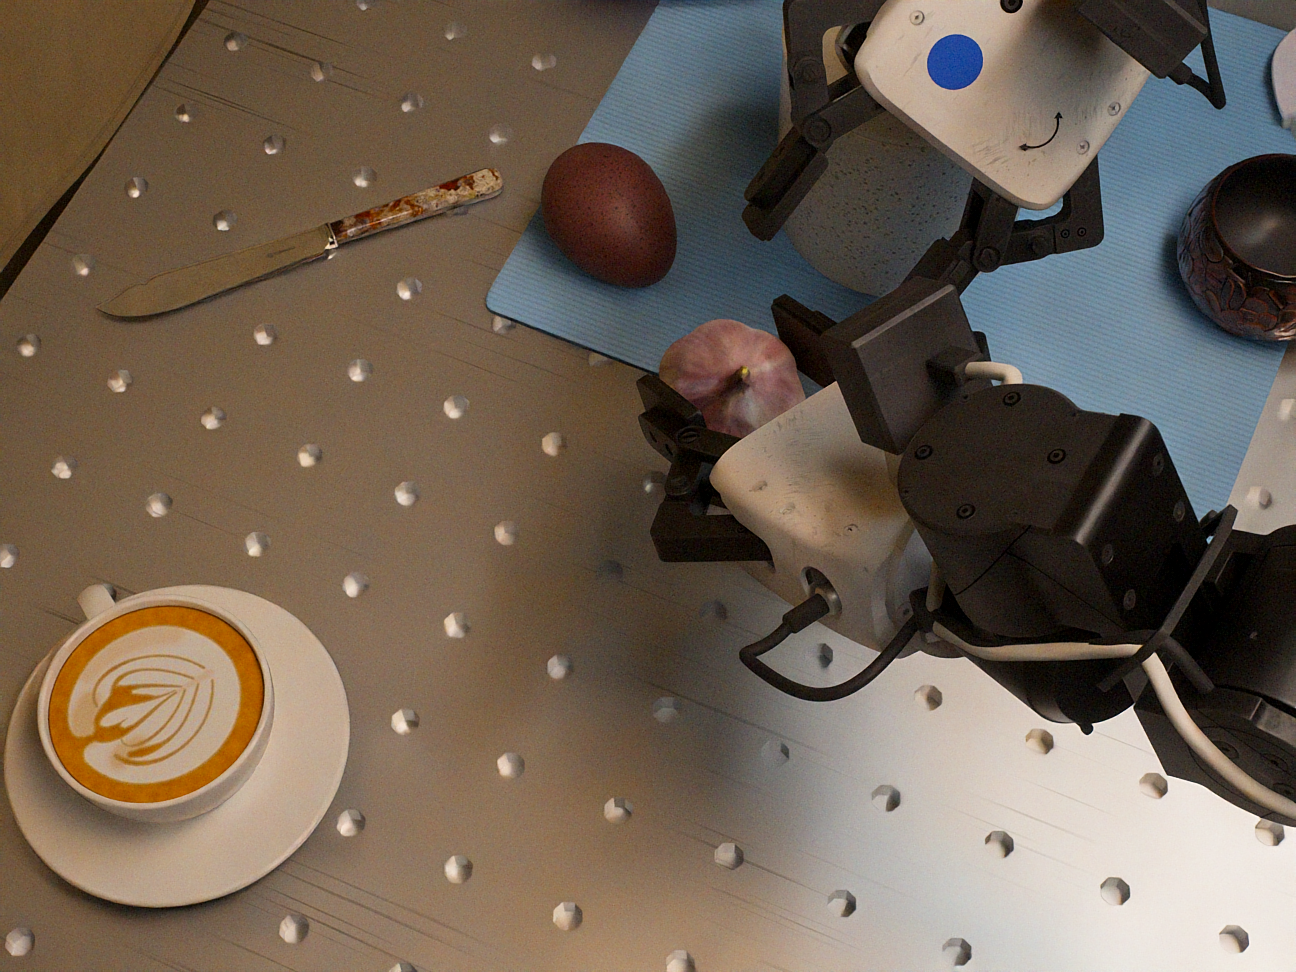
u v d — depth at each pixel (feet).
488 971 3.069
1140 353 3.511
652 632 3.310
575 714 3.249
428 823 3.174
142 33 3.752
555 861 3.143
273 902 3.123
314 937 3.097
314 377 3.536
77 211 3.701
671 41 3.833
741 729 3.233
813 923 3.092
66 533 3.411
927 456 2.211
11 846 3.171
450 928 3.099
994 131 2.736
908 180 3.288
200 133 3.773
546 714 3.250
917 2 2.671
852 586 2.454
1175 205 3.646
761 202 2.786
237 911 3.118
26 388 3.537
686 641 3.302
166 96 3.813
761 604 3.328
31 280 3.637
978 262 2.835
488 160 3.733
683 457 2.730
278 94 3.810
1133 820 3.153
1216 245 3.379
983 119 2.728
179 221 3.687
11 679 3.296
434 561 3.374
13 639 3.327
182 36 4.733
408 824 3.174
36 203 3.661
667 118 3.754
